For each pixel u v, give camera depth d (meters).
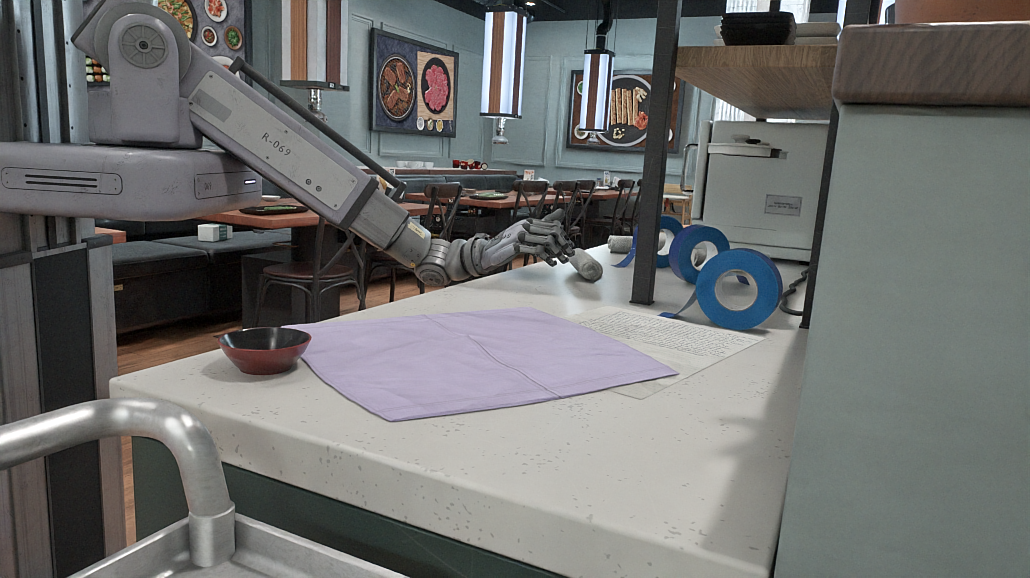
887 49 0.275
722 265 0.831
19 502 0.964
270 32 5.692
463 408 0.520
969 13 0.326
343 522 0.457
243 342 0.607
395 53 7.125
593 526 0.377
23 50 0.936
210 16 5.118
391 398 0.533
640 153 8.257
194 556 0.398
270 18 5.673
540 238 1.105
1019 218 0.274
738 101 1.336
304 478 0.467
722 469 0.448
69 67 1.018
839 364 0.310
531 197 5.855
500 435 0.481
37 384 0.986
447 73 8.034
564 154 8.678
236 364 0.571
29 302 0.960
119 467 1.208
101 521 1.163
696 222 1.508
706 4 7.697
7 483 0.944
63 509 1.061
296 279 3.340
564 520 0.384
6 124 0.914
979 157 0.277
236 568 0.398
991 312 0.282
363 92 6.869
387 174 1.145
